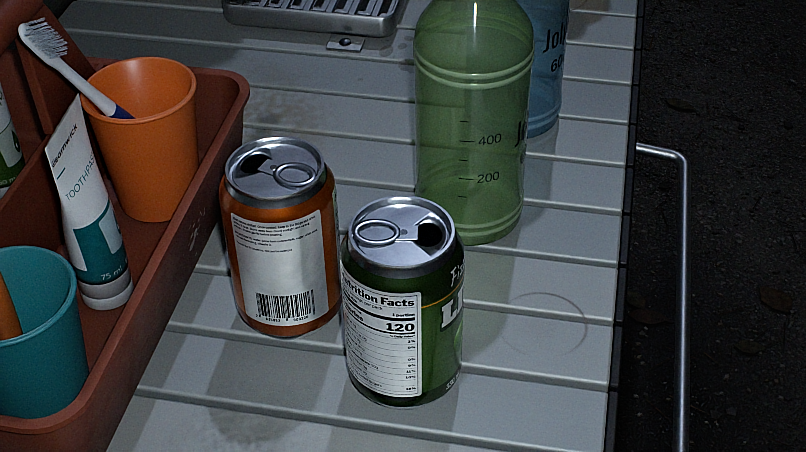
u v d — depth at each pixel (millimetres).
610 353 662
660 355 1720
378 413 631
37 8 653
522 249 733
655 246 1907
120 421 629
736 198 1999
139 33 943
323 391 644
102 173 788
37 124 819
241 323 685
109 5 979
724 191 2014
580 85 873
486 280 710
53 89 698
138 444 617
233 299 701
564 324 680
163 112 689
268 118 847
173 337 678
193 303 699
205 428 625
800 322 1766
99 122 693
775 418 1623
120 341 580
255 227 605
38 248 597
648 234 1930
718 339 1742
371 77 886
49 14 681
